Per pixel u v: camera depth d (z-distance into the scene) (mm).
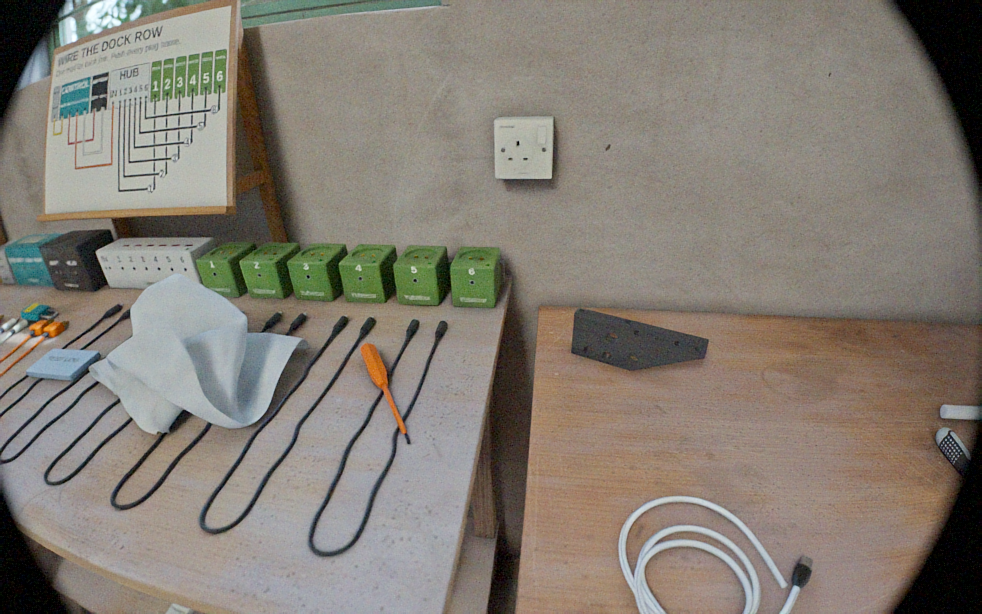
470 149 701
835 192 641
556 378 625
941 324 695
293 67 674
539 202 725
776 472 463
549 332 730
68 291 806
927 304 696
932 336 665
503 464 1040
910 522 381
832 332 695
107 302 754
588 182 698
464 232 770
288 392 518
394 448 438
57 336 653
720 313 763
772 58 571
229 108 617
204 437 460
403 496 393
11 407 492
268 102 707
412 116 688
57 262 773
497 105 663
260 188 753
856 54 543
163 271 764
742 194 669
